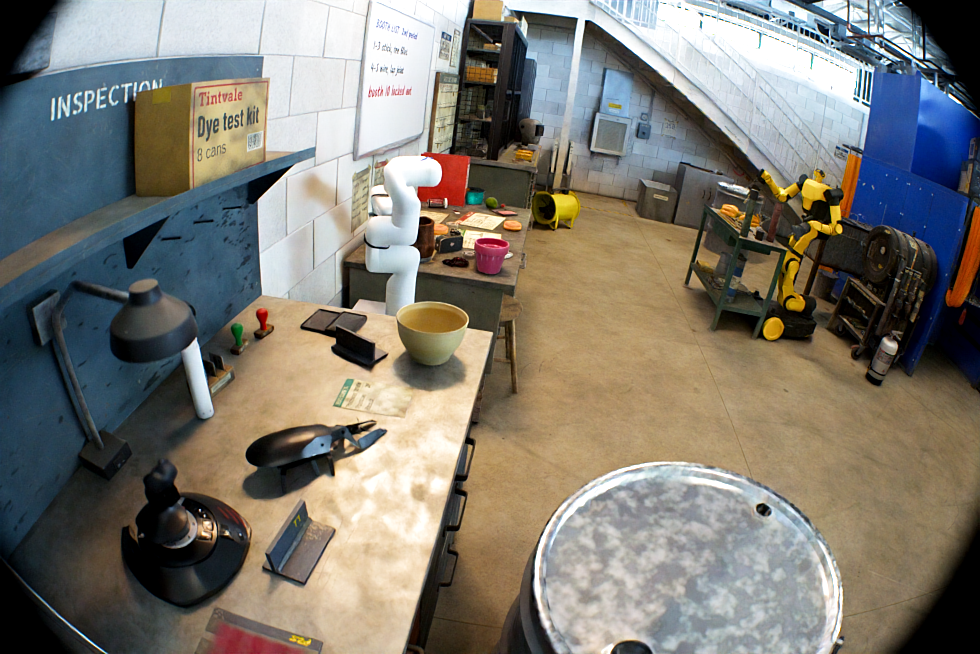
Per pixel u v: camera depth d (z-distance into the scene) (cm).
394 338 124.7
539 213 552.4
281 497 74.0
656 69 553.9
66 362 58.5
